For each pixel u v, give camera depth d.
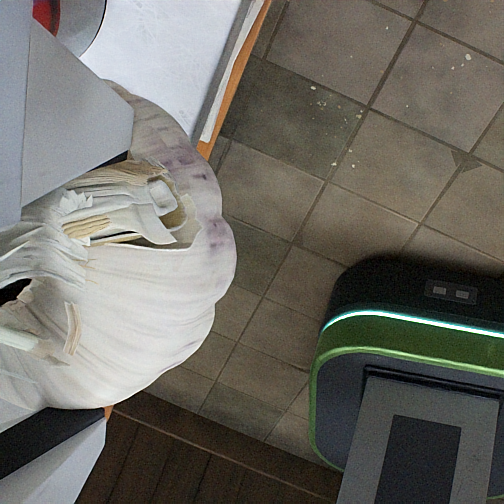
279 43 1.469
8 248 0.126
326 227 1.751
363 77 1.470
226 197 1.770
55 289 0.136
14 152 0.096
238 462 2.354
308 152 1.624
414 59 1.415
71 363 0.140
